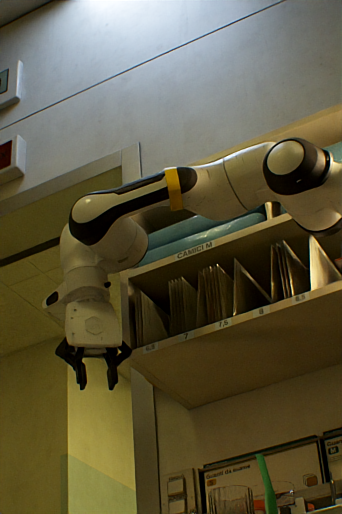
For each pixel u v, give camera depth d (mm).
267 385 1893
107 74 2677
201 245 1813
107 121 2570
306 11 2394
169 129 2427
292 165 1515
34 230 2653
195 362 1790
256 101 2320
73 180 2506
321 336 1739
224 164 1662
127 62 2659
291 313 1661
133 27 2730
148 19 2714
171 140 2403
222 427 1899
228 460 1769
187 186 1643
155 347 1744
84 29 2851
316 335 1734
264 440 1835
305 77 2277
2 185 2663
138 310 1827
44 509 3833
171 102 2477
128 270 1884
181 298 1781
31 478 3950
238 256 1827
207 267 1852
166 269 1848
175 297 1794
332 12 2344
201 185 1651
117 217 1670
